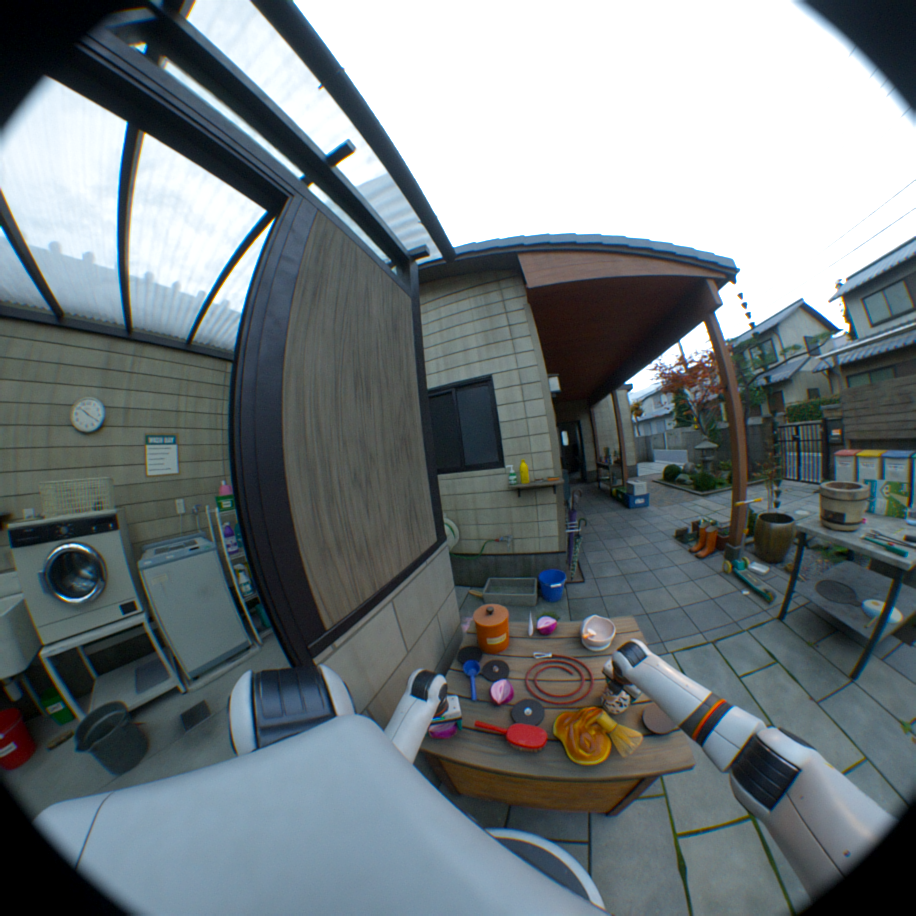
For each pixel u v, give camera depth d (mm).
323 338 378
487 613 664
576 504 4421
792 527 670
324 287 367
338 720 55
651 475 5604
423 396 804
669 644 770
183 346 961
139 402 670
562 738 251
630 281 1320
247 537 220
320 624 287
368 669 344
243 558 1448
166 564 601
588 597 1520
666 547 1833
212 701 407
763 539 891
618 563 1882
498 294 1859
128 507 564
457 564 2104
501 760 235
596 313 1891
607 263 1267
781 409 4037
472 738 302
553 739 265
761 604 582
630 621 577
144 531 654
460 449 2082
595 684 386
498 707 389
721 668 438
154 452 804
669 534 2072
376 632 404
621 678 268
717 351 1155
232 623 888
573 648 549
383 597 452
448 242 744
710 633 671
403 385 677
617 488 4124
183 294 570
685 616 903
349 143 245
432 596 668
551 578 1762
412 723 223
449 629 734
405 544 585
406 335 718
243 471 228
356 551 414
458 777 291
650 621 1020
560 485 1767
